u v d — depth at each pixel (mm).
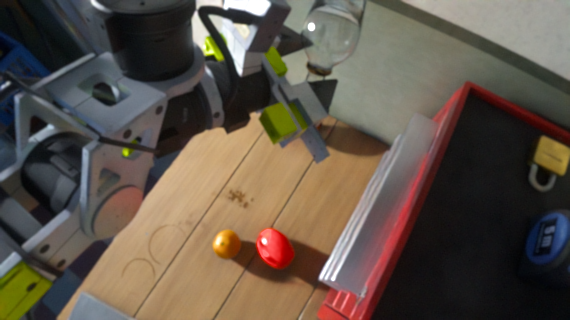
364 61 464
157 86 194
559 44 279
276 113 266
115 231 201
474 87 354
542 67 309
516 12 281
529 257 268
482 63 351
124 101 181
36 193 181
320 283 521
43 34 1132
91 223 178
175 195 586
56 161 170
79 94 179
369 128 611
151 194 588
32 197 200
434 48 374
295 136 285
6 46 1292
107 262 538
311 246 546
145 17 158
